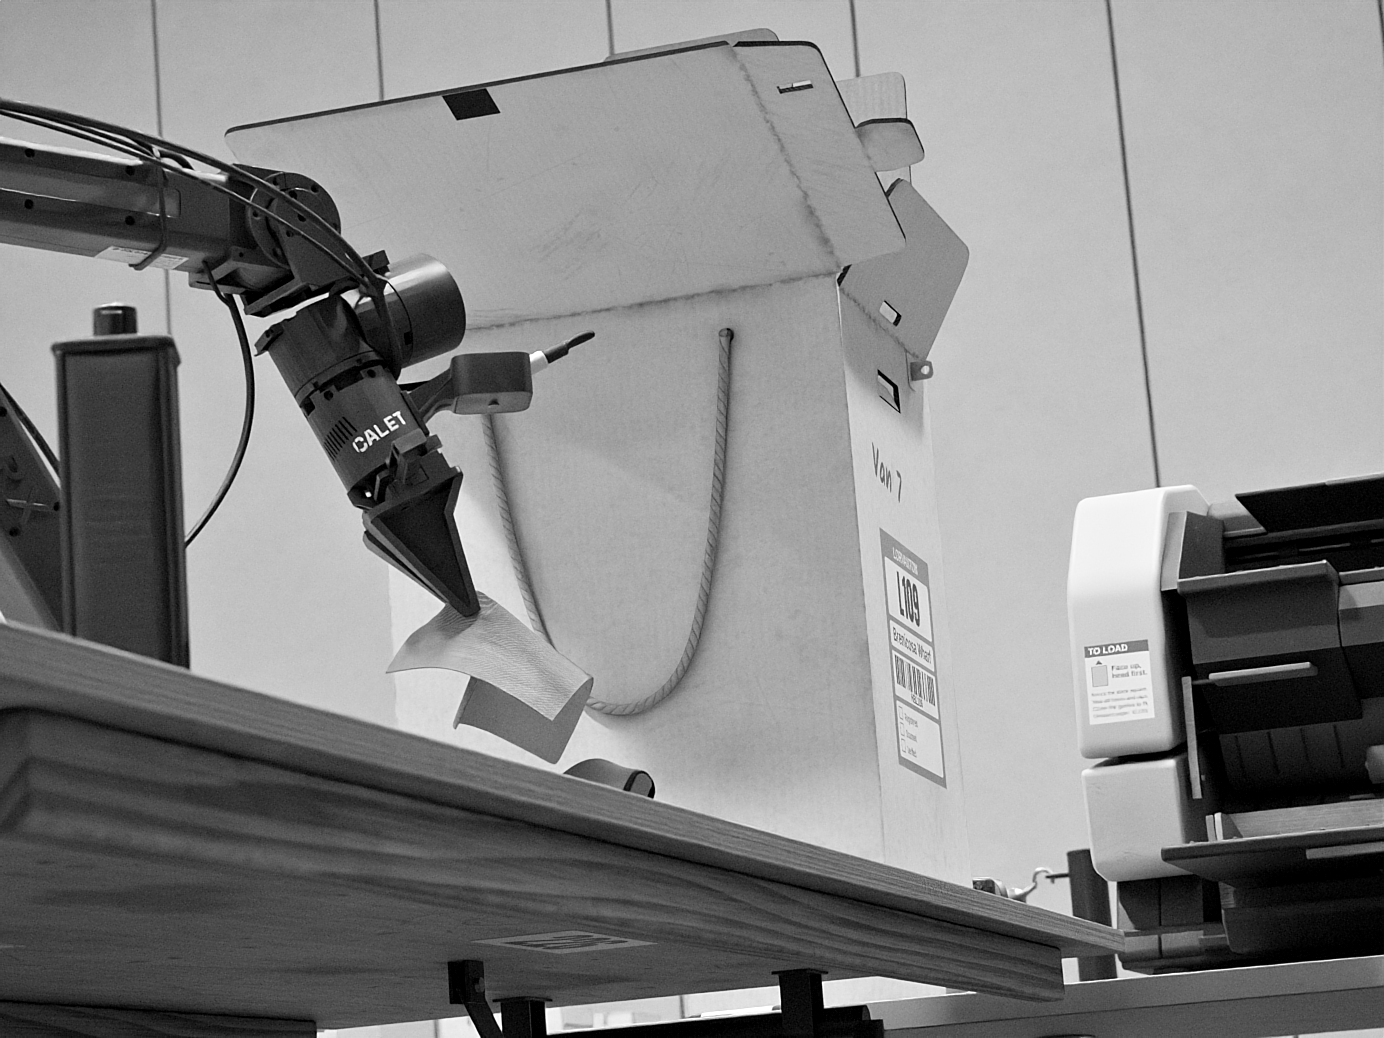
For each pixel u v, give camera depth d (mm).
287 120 2162
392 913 1903
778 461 2278
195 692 1169
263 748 1241
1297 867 2879
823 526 2261
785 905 1892
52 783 1115
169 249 1943
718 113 2139
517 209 2235
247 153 2192
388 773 1333
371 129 2165
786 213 2230
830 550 2256
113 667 1115
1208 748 3165
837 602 2248
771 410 2285
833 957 1970
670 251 2271
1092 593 3045
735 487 2283
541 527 2320
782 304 2295
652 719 2272
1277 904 2881
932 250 2427
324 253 1934
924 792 2336
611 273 2296
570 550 2310
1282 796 3187
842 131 2151
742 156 2177
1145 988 2724
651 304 2324
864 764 2224
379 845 1363
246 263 1955
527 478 2329
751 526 2275
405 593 2343
